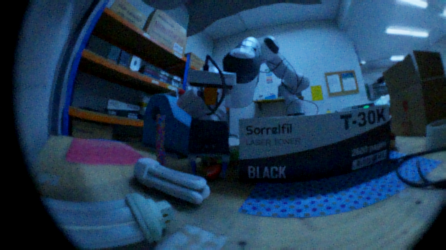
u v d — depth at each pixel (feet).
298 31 7.711
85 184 0.176
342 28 6.394
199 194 0.406
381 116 0.561
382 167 0.409
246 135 0.756
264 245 0.189
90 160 0.381
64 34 0.338
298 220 0.285
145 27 3.371
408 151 0.368
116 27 2.407
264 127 0.746
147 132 1.433
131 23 2.492
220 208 0.400
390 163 0.394
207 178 0.675
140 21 2.988
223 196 0.508
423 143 0.287
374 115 0.581
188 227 0.248
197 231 0.238
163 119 0.734
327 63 6.607
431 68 0.376
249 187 0.617
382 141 0.514
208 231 0.247
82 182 0.170
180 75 6.122
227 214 0.359
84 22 0.634
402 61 0.715
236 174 0.828
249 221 0.316
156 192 0.422
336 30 6.779
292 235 0.214
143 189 0.405
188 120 1.428
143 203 0.181
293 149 0.673
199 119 0.969
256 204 0.433
